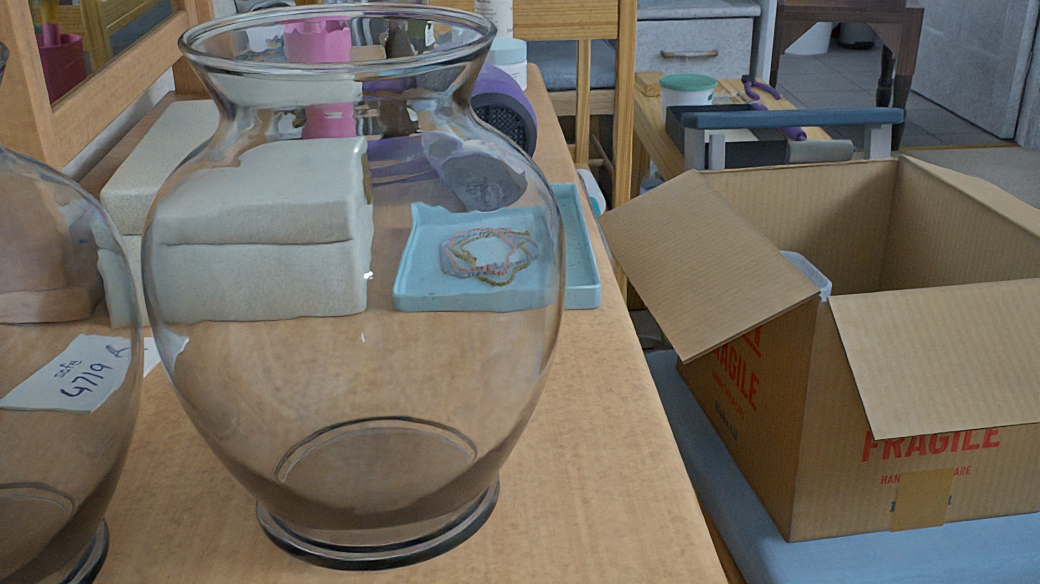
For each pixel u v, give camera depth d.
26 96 0.560
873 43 4.635
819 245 1.087
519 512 0.444
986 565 0.836
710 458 0.971
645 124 1.907
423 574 0.409
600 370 0.555
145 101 1.051
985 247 0.927
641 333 2.192
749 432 0.919
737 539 0.884
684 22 2.579
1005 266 0.901
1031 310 0.772
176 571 0.412
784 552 0.845
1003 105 3.383
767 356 0.862
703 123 1.485
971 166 3.172
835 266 1.101
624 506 0.447
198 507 0.450
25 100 0.561
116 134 0.958
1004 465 0.858
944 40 3.737
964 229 0.956
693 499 0.456
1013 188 2.988
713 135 1.498
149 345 0.581
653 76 2.059
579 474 0.469
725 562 0.913
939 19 3.769
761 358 0.876
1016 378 0.741
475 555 0.419
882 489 0.846
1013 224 0.883
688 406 1.052
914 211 1.039
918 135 3.474
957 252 0.971
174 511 0.447
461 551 0.421
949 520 0.874
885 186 1.071
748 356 0.905
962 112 3.639
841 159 1.625
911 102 3.857
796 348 0.804
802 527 0.849
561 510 0.445
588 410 0.518
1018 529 0.870
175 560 0.418
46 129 0.579
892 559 0.836
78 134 0.659
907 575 0.826
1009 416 0.726
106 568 0.414
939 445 0.837
